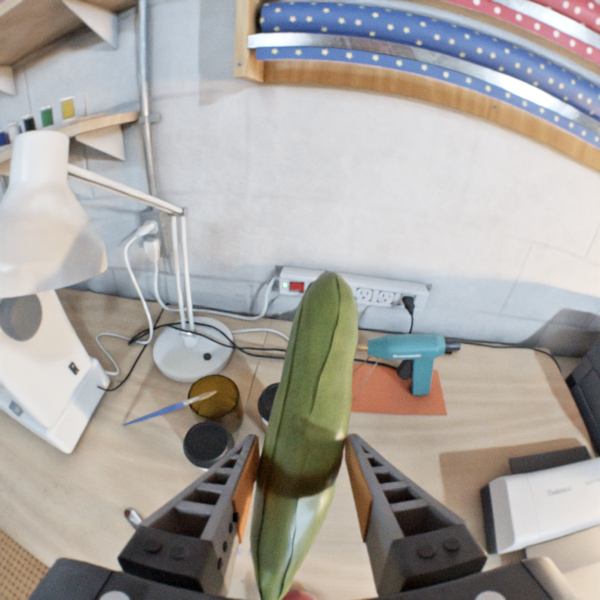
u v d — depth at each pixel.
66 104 0.295
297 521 0.086
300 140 0.437
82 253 0.173
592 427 0.372
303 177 0.478
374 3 0.260
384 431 0.434
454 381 0.513
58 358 0.326
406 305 0.534
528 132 0.321
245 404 0.472
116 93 0.389
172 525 0.056
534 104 0.233
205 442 0.308
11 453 0.300
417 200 0.467
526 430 0.400
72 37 0.296
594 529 0.193
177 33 0.317
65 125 0.306
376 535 0.058
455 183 0.431
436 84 0.322
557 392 0.459
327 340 0.127
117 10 0.269
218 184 0.505
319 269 0.591
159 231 0.529
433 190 0.449
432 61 0.241
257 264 0.606
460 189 0.435
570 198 0.372
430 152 0.408
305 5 0.232
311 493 0.092
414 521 0.058
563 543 0.196
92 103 0.399
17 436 0.330
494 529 0.249
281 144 0.445
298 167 0.468
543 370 0.517
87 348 0.534
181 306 0.507
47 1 0.169
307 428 0.105
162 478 0.347
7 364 0.228
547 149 0.334
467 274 0.537
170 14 0.291
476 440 0.402
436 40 0.232
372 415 0.460
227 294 0.668
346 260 0.569
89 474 0.322
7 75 0.314
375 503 0.064
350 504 0.336
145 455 0.373
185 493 0.067
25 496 0.253
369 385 0.509
